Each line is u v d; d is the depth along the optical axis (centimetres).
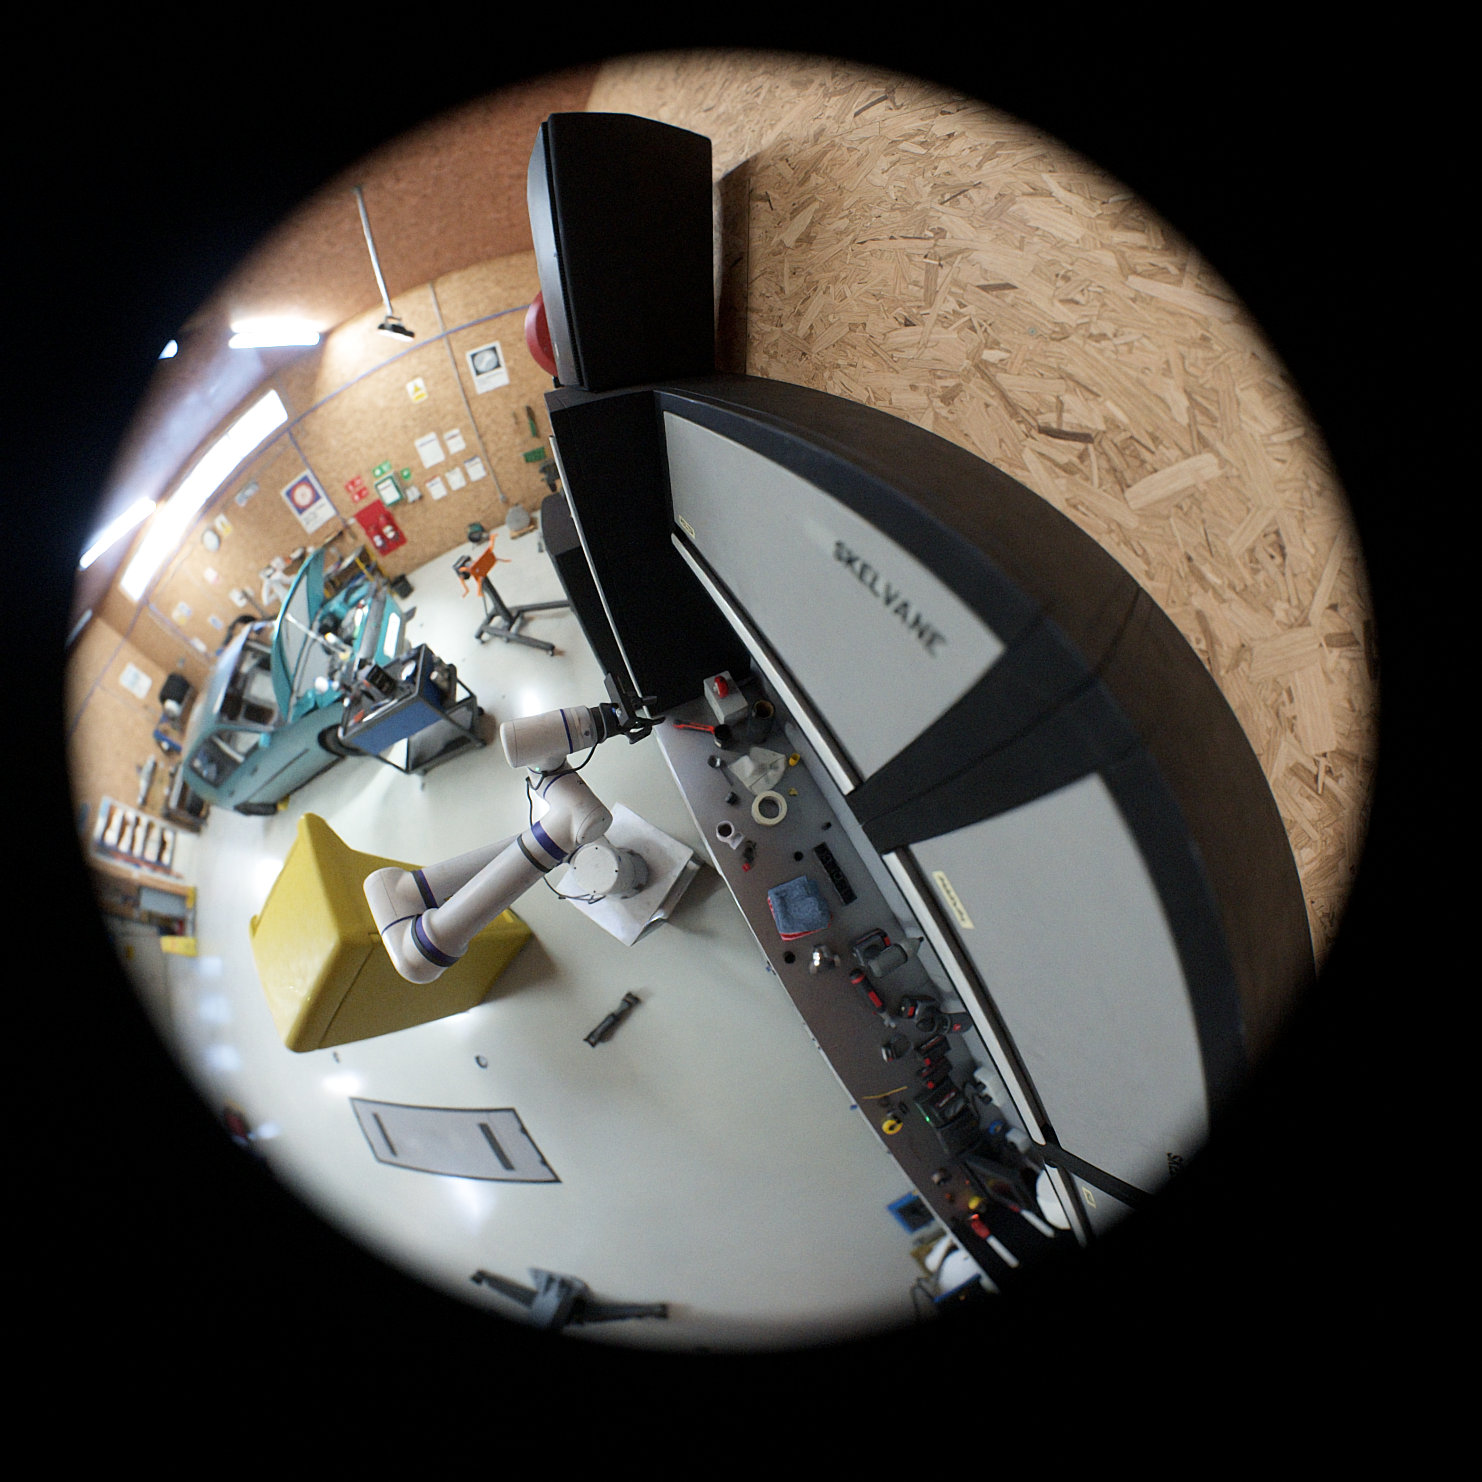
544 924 157.8
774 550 33.7
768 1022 131.1
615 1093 101.5
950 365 22.3
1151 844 7.0
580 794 64.5
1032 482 22.9
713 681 121.9
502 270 120.3
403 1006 65.9
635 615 83.2
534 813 195.0
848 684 31.5
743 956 153.4
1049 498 21.9
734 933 160.8
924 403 29.1
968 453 26.8
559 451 43.3
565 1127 81.4
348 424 155.8
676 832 192.4
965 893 22.9
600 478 51.0
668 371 47.3
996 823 18.3
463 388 219.7
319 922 43.8
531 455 339.7
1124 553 16.4
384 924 39.0
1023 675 13.7
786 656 41.9
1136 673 9.6
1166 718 8.0
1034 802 14.9
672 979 145.6
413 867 114.8
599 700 240.8
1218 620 8.4
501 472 339.8
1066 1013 10.7
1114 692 8.9
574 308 28.5
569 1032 121.9
